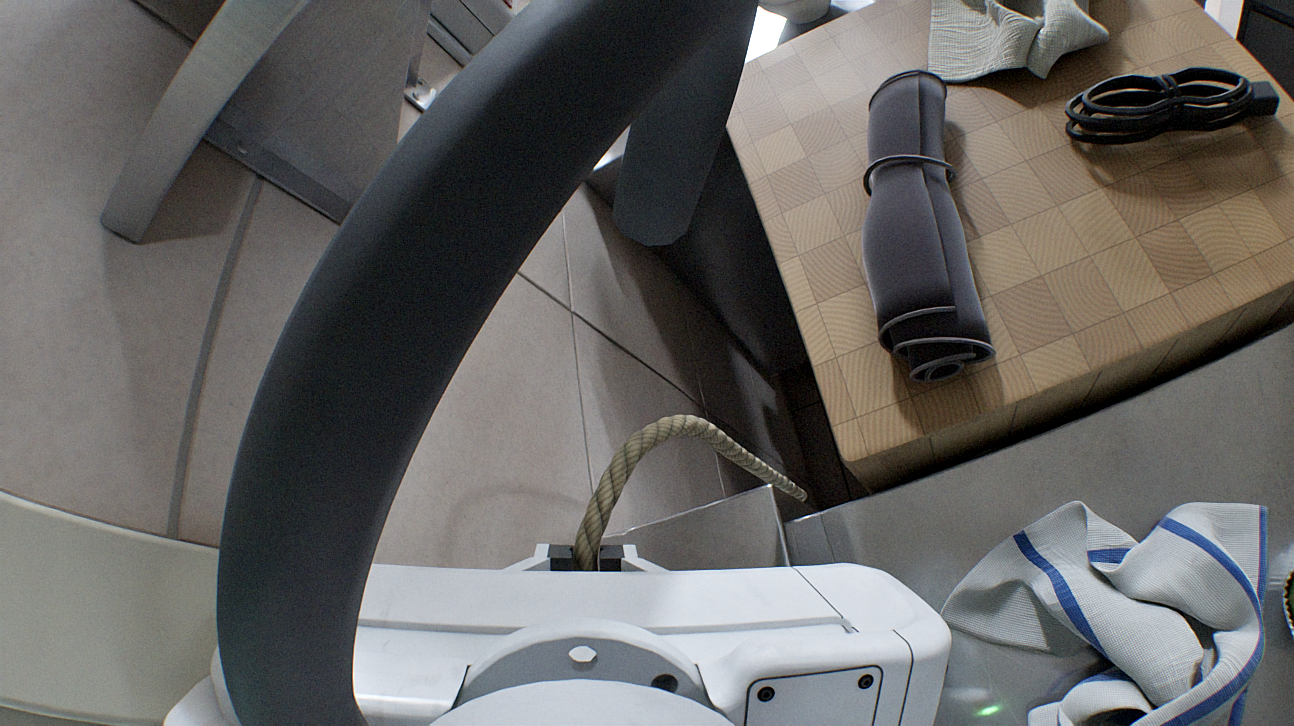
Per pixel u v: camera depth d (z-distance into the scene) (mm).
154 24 192
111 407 157
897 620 135
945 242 339
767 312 1045
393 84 247
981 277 360
